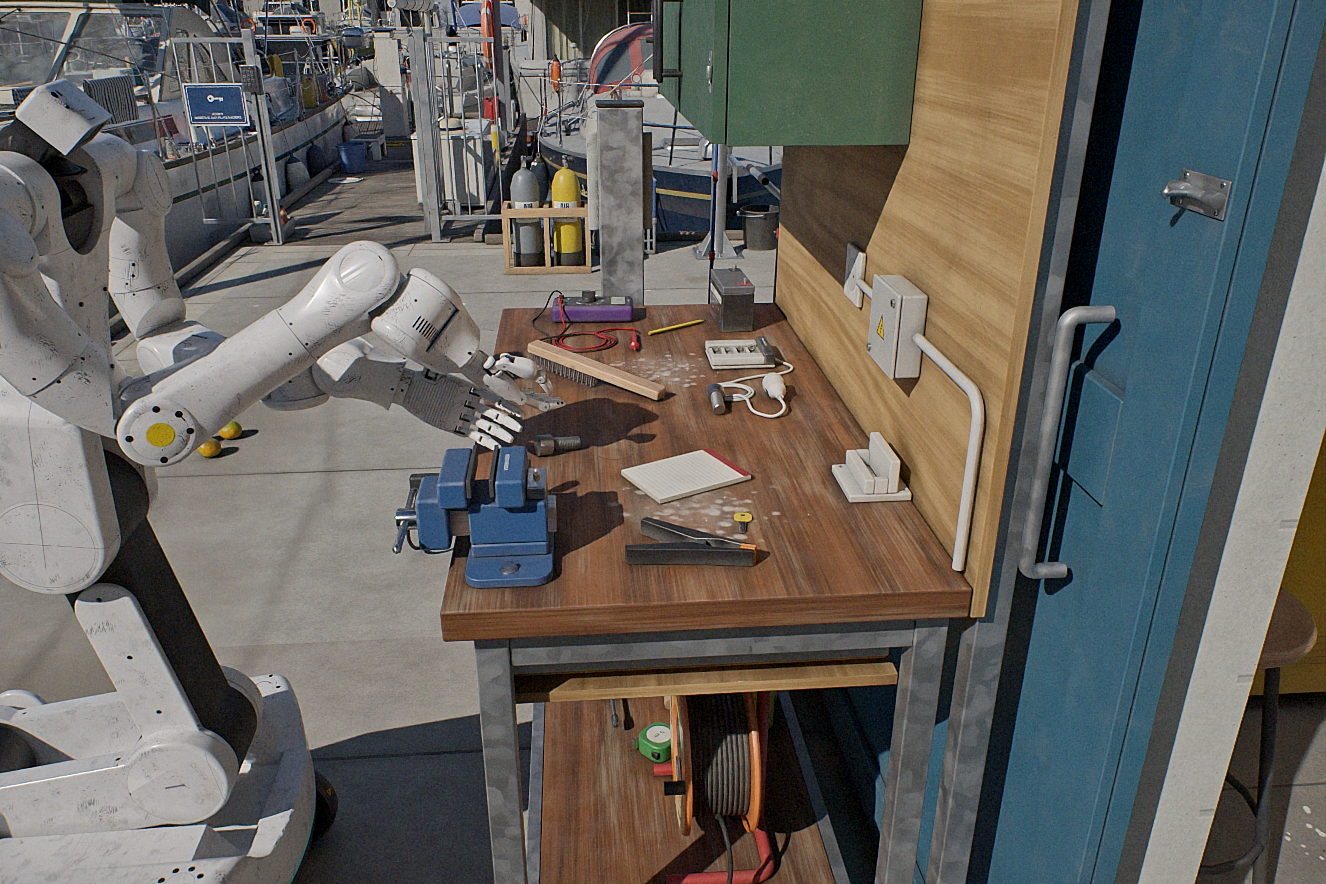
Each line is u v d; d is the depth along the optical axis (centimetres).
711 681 126.0
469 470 115.4
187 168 710.8
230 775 151.0
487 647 116.0
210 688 154.8
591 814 177.8
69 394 111.0
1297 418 102.6
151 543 147.8
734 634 118.7
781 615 114.1
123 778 148.3
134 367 454.4
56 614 271.5
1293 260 95.7
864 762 201.0
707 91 131.9
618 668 124.7
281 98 1062.3
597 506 133.4
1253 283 86.6
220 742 151.8
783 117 129.2
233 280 596.0
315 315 121.3
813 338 189.2
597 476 141.9
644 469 141.8
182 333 153.7
